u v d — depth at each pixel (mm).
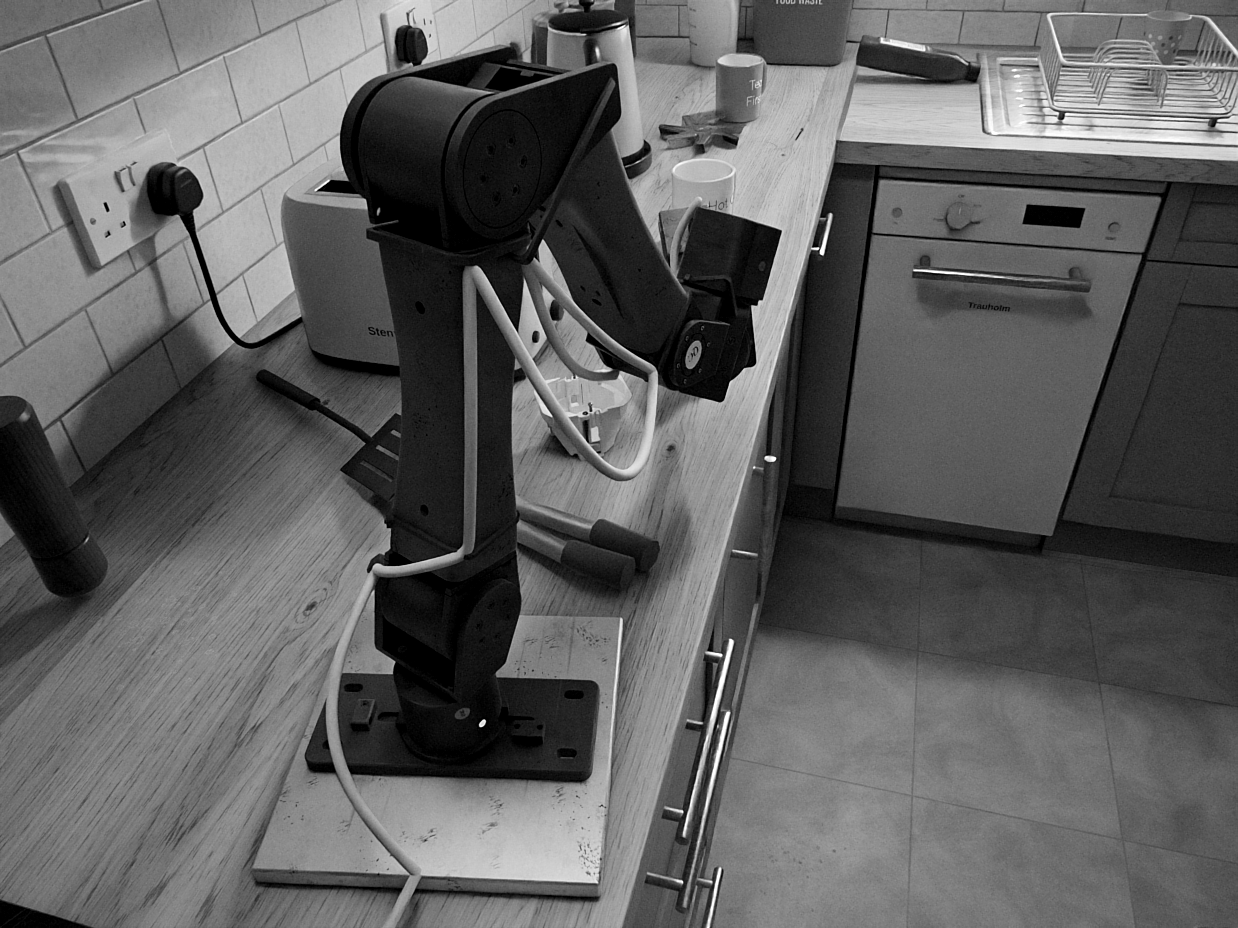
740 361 734
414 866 547
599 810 591
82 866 592
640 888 594
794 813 1596
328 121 1233
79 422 903
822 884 1497
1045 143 1509
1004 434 1837
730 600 1191
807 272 1750
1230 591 1953
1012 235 1600
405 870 565
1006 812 1582
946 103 1685
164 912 566
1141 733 1692
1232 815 1561
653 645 716
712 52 2013
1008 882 1487
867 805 1602
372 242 937
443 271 451
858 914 1457
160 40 937
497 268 468
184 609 766
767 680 1821
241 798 626
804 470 2022
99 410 925
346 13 1240
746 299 718
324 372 1048
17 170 803
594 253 555
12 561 821
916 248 1663
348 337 1016
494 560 554
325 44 1204
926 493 1970
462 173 420
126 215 913
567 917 554
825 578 2031
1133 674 1796
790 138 1576
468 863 566
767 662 1856
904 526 2142
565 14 1390
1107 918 1436
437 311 469
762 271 715
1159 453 1783
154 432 969
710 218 697
